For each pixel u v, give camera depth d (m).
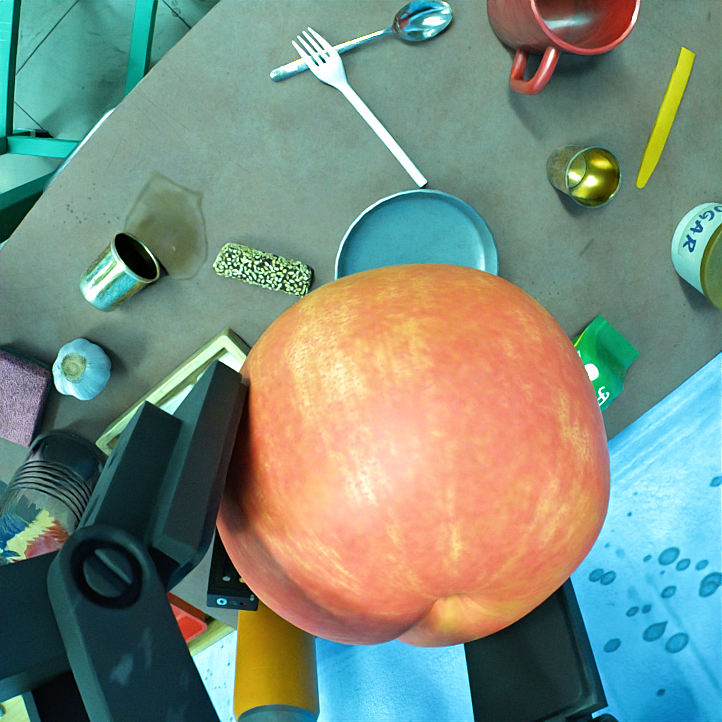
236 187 0.412
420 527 0.081
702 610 0.390
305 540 0.084
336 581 0.085
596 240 0.465
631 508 0.504
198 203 0.413
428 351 0.084
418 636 0.106
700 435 0.499
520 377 0.086
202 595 0.618
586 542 0.095
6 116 0.930
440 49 0.379
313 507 0.084
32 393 0.448
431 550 0.082
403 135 0.408
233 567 0.478
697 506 0.454
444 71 0.387
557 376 0.091
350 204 0.429
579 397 0.093
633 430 0.563
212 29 0.355
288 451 0.087
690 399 0.534
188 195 0.410
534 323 0.095
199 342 0.469
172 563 0.067
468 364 0.084
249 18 0.355
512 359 0.087
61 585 0.053
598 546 0.502
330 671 0.623
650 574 0.445
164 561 0.067
